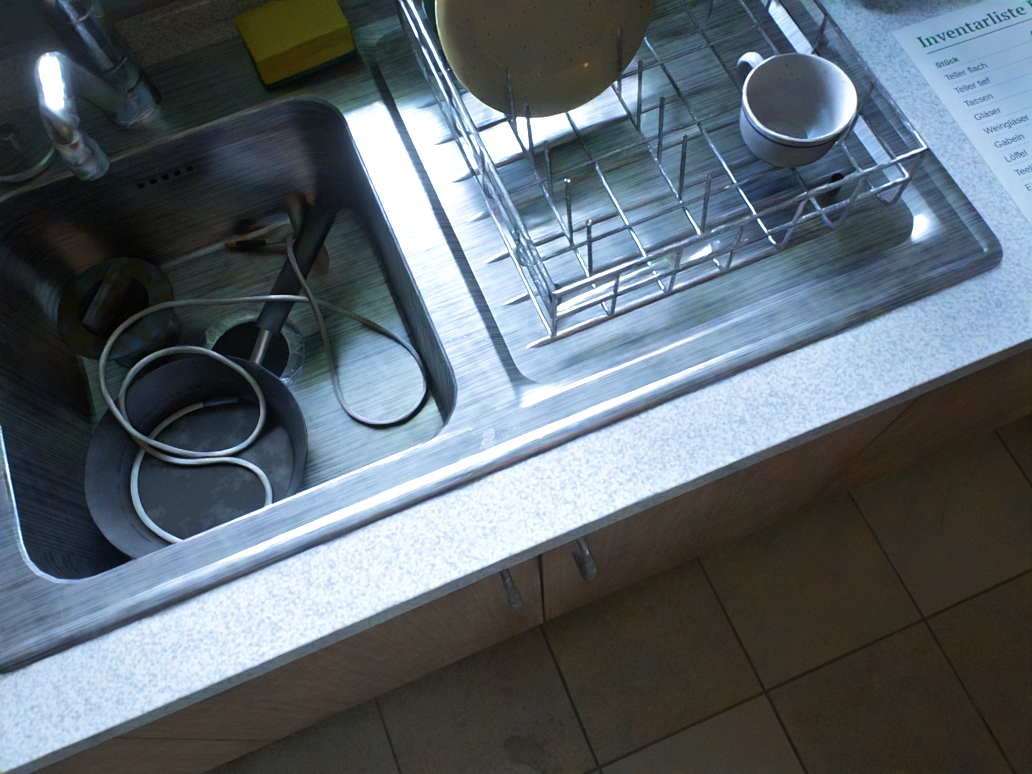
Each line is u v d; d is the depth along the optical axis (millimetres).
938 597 1492
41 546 692
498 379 701
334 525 659
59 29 706
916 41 816
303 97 821
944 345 698
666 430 681
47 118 545
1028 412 1478
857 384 689
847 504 1559
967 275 718
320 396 873
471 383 700
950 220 739
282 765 1434
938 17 826
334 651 911
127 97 784
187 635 636
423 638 1066
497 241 758
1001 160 762
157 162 825
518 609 888
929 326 705
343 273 926
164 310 842
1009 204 745
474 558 648
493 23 714
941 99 790
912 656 1457
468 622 1097
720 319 717
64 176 799
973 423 1323
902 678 1445
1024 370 1078
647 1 737
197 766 1253
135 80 779
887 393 685
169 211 881
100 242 880
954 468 1576
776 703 1438
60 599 648
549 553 914
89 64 742
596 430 683
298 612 639
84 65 744
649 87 815
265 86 826
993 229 737
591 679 1464
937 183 753
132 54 772
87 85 633
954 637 1466
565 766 1415
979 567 1508
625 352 712
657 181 775
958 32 818
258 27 802
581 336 719
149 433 857
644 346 713
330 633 633
